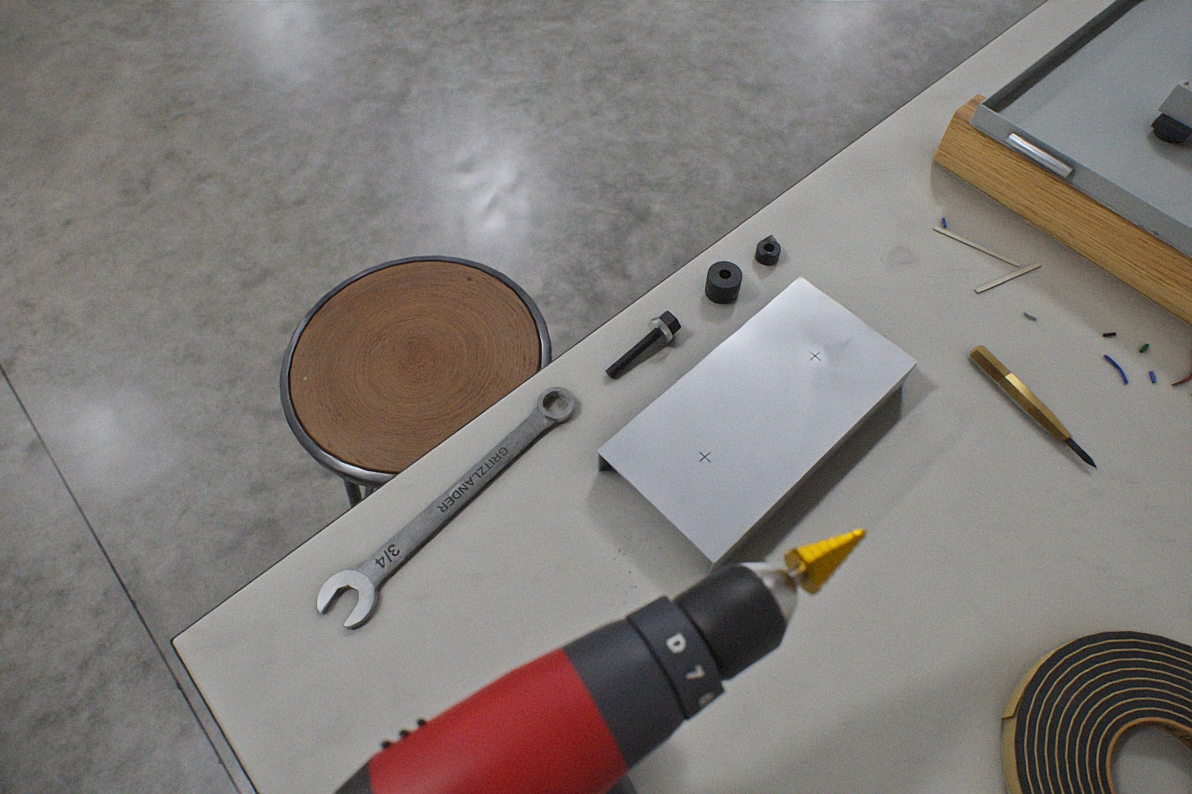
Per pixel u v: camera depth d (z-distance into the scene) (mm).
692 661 308
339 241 1904
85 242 1917
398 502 589
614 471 599
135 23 2361
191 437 1636
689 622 315
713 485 551
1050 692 495
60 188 2013
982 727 502
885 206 732
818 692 515
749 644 319
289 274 1854
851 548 352
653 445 568
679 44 2264
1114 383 630
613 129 2088
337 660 531
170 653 1412
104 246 1909
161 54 2283
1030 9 2317
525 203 1957
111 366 1730
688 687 307
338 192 1988
